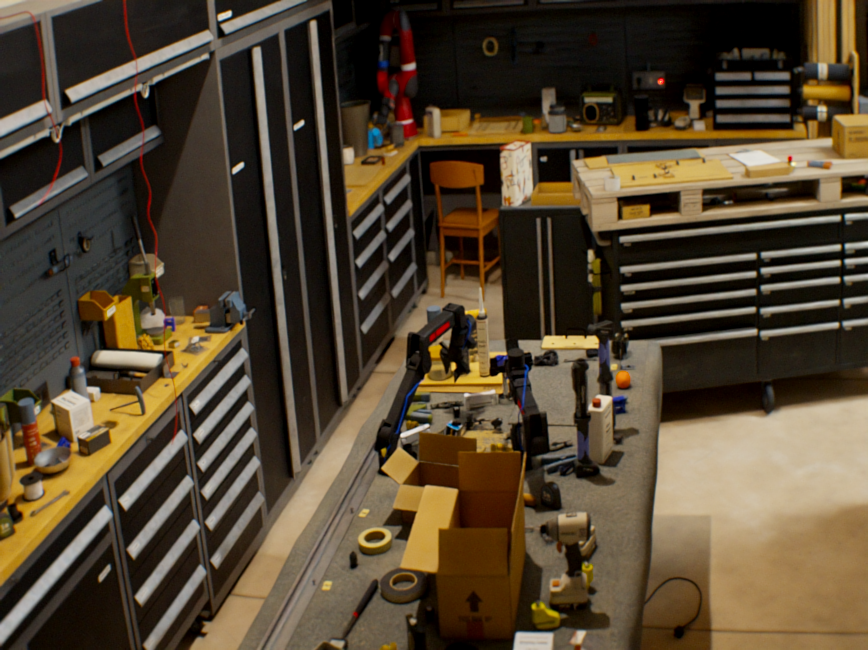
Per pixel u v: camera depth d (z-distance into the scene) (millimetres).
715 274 6012
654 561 5078
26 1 4369
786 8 7619
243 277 5319
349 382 6823
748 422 6171
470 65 8554
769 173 5863
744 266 6001
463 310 4381
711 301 6049
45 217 4554
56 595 3759
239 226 5270
